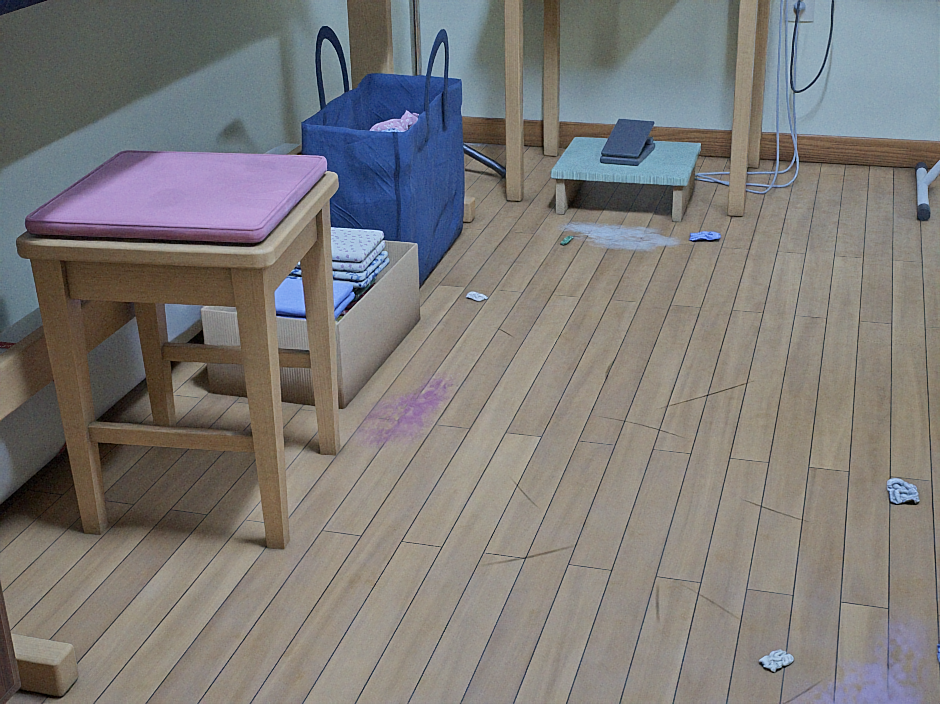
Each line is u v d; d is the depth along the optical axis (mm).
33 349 1771
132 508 1906
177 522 1870
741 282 2637
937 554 1758
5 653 1321
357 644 1609
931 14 3149
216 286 1657
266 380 1693
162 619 1663
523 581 1722
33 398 1897
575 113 3479
